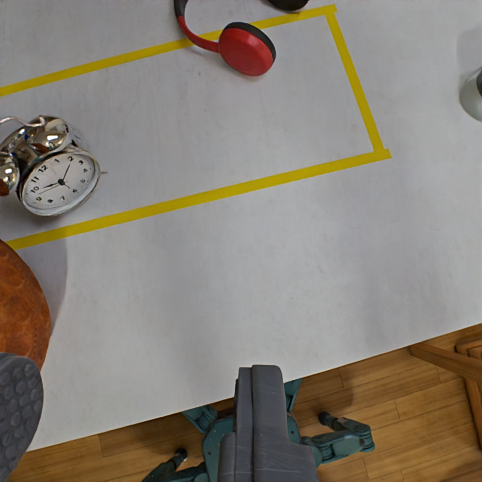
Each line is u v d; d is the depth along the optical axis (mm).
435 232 462
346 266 454
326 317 445
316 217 462
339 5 507
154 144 473
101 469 1160
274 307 446
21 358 84
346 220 463
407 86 491
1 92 481
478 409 1151
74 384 429
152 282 448
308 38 499
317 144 476
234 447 60
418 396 1209
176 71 488
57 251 451
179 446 1175
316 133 479
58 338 436
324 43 498
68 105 479
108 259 451
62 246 452
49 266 448
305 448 59
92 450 1168
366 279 452
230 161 471
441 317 447
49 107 478
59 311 441
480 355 1095
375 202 467
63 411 424
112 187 464
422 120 484
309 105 484
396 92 489
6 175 332
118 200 462
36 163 351
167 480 944
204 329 441
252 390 73
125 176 466
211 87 486
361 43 499
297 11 505
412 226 463
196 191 465
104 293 445
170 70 489
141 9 502
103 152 470
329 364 437
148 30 497
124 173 467
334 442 957
